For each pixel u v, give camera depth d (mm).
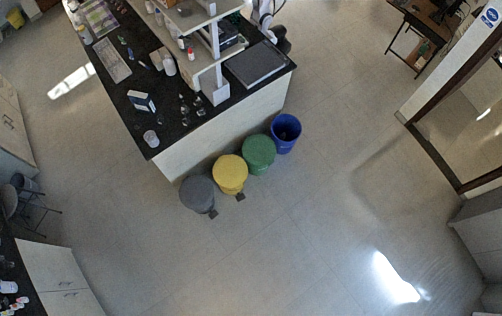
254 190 2488
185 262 2268
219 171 2159
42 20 3324
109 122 2700
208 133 1943
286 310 2142
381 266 2260
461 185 2493
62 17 3312
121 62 1907
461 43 1615
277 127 2546
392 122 2751
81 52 3041
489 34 1350
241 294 2187
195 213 2411
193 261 2273
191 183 2123
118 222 2365
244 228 2375
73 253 2248
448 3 2011
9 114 2314
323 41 3102
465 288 2144
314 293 2190
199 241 2331
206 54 1412
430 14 2379
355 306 2144
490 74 2415
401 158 2614
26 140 2482
